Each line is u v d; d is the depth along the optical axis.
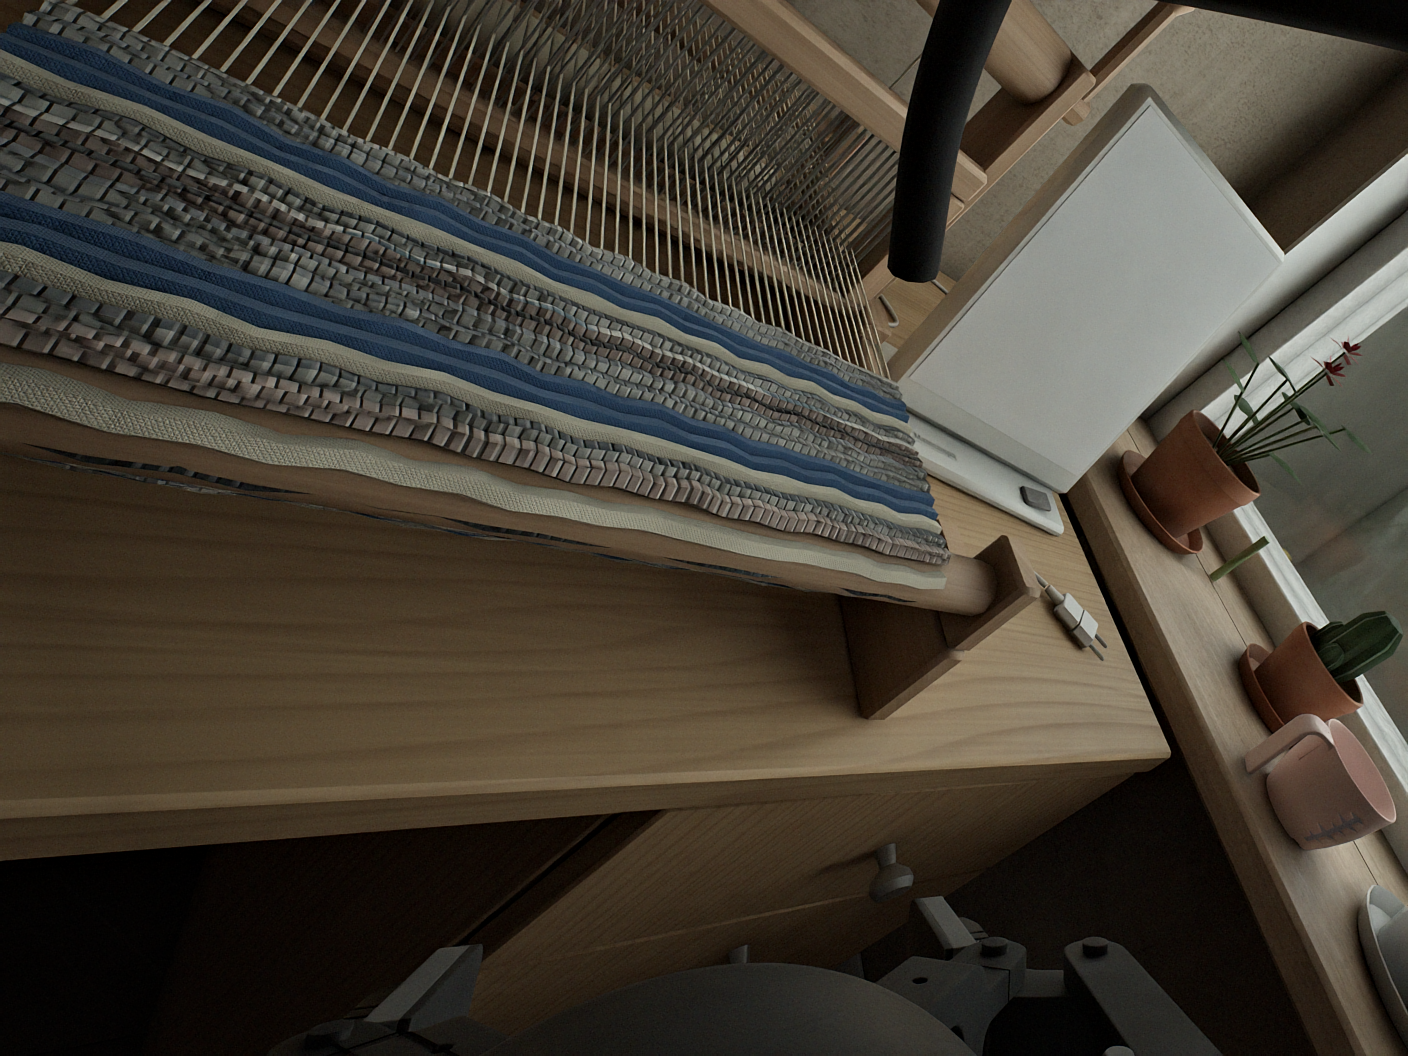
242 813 0.217
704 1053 0.053
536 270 0.270
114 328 0.163
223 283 0.186
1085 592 0.697
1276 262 0.713
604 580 0.341
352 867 0.491
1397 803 0.817
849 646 0.424
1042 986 0.138
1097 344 0.673
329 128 0.239
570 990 0.458
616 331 0.279
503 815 0.275
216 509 0.251
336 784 0.230
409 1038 0.097
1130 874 0.855
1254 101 0.985
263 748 0.223
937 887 0.647
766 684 0.370
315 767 0.229
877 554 0.321
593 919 0.389
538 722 0.283
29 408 0.153
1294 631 0.795
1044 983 0.139
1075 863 0.896
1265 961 0.748
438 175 0.263
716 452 0.278
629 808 0.310
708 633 0.364
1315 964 0.548
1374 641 0.754
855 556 0.309
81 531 0.224
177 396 0.169
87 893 0.623
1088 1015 0.124
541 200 0.300
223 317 0.180
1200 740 0.654
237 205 0.201
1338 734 0.692
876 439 0.368
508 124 0.373
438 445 0.204
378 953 0.429
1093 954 0.139
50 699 0.199
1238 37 0.907
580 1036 0.058
